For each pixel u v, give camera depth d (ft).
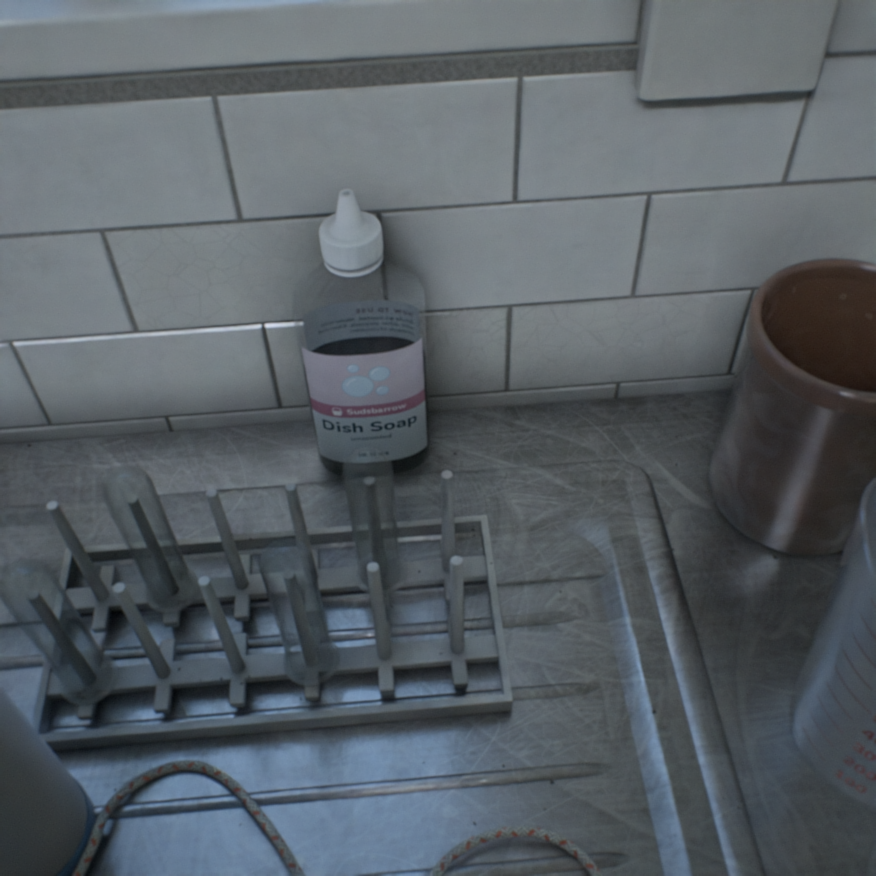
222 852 1.567
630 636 1.784
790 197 1.819
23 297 1.849
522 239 1.842
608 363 2.112
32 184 1.668
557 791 1.620
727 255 1.911
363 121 1.629
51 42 1.501
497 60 1.571
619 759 1.653
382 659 1.736
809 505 1.775
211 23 1.499
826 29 1.526
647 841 1.564
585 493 2.003
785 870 1.517
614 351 2.086
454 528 1.758
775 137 1.718
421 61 1.573
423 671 1.769
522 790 1.622
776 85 1.592
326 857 1.558
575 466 2.044
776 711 1.690
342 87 1.585
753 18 1.502
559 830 1.578
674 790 1.596
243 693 1.706
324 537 1.920
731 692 1.715
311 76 1.566
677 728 1.665
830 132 1.720
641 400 2.182
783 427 1.681
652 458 2.070
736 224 1.856
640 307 1.996
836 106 1.681
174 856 1.565
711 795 1.588
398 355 1.790
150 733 1.660
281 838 1.552
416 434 1.969
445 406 2.174
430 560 1.872
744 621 1.807
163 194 1.703
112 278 1.832
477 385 2.131
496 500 1.996
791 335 1.882
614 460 2.055
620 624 1.809
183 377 2.040
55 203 1.700
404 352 1.791
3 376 1.998
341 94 1.590
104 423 2.127
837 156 1.759
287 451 2.106
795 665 1.746
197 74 1.559
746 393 1.741
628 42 1.580
